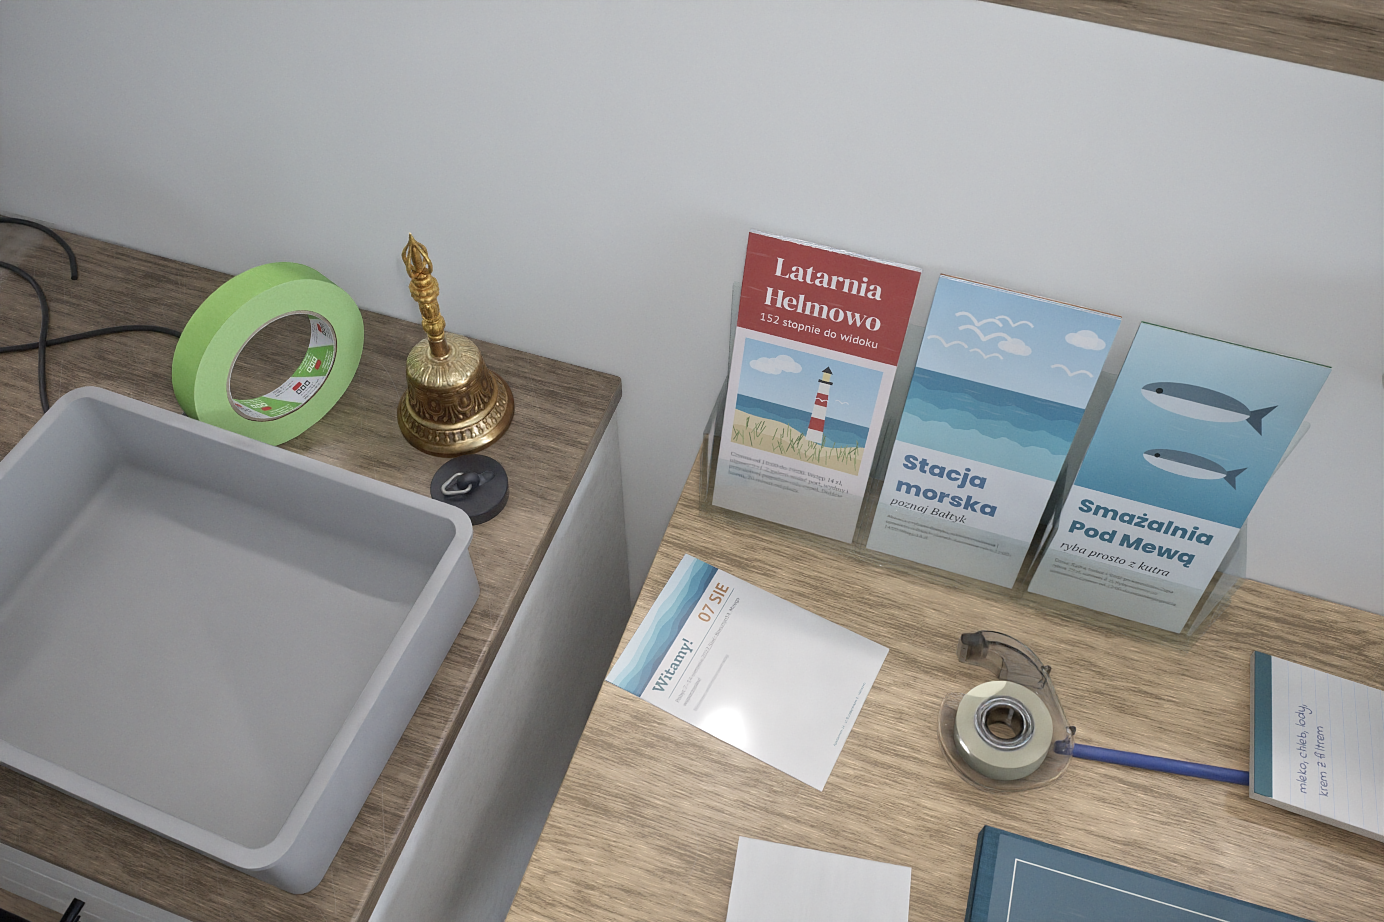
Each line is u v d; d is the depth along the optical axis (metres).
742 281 0.621
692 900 0.584
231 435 0.626
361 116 0.645
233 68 0.647
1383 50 0.427
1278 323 0.549
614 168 0.613
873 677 0.664
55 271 0.812
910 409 0.639
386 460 0.710
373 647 0.625
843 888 0.508
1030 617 0.692
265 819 0.564
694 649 0.674
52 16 0.661
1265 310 0.546
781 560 0.715
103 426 0.665
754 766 0.630
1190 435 0.594
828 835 0.606
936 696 0.658
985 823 0.612
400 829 0.567
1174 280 0.550
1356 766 0.617
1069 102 0.492
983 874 0.578
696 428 0.782
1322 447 0.604
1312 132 0.466
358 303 0.796
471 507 0.674
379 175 0.680
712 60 0.537
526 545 0.672
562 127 0.602
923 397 0.631
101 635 0.626
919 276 0.585
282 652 0.622
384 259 0.745
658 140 0.587
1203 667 0.672
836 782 0.625
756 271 0.614
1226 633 0.686
